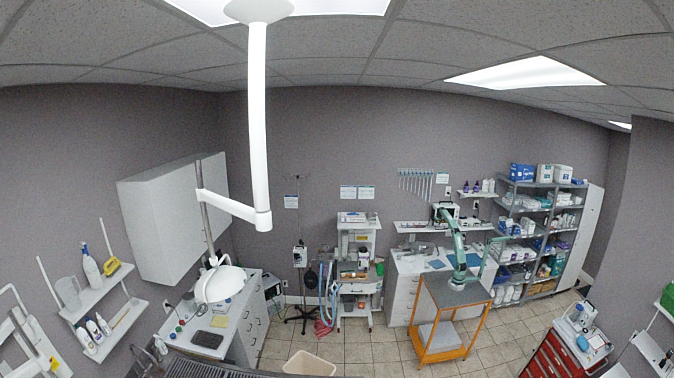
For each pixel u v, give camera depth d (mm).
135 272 1342
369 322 2791
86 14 302
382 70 1621
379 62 1366
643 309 692
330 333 2826
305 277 2691
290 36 878
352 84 2473
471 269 2515
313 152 2769
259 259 3175
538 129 2558
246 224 3039
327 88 2570
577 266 2675
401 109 2604
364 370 2269
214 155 2037
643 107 655
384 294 3274
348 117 2651
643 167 883
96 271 897
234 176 2872
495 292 2869
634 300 824
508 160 2699
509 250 2684
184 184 1586
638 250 898
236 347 1958
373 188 2858
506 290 2838
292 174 2845
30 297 475
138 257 1346
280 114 2661
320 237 3052
